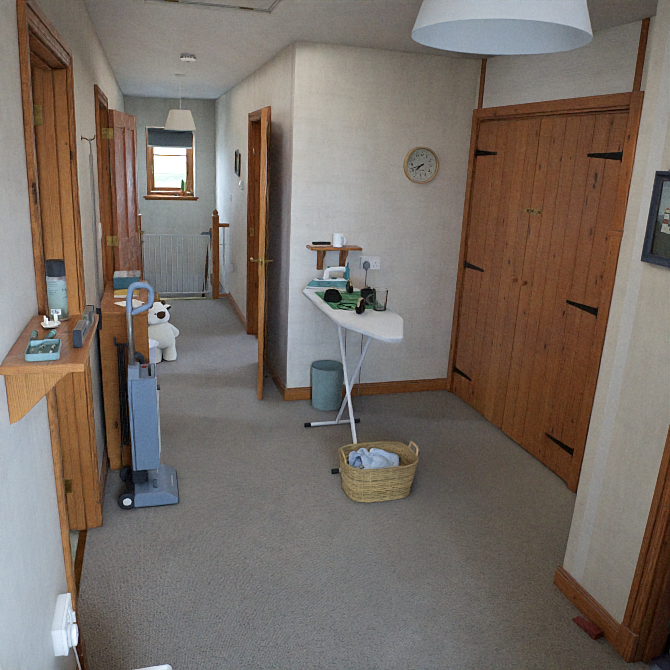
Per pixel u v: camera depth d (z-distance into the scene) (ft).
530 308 11.955
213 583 8.062
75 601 6.049
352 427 11.427
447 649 7.112
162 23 10.992
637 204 6.717
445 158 13.800
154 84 21.095
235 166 20.901
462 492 10.645
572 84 10.476
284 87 13.337
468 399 14.489
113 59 15.535
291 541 9.057
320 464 11.411
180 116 18.229
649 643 6.880
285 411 13.719
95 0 9.372
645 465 6.744
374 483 10.076
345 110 12.853
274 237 14.987
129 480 10.066
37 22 5.168
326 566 8.528
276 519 9.596
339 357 14.449
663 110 6.287
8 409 3.960
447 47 3.703
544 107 11.137
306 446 12.100
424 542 9.177
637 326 6.799
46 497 5.174
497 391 13.237
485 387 13.718
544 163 11.320
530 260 11.890
